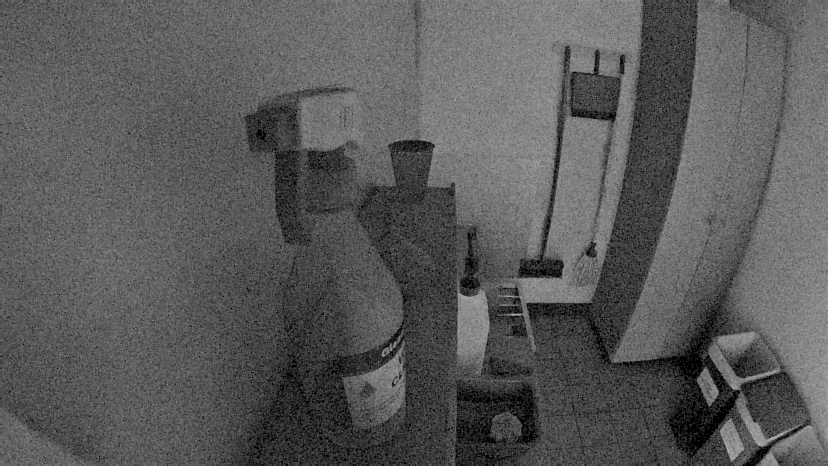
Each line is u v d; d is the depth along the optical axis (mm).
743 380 972
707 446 1062
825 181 780
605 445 1421
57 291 106
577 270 2081
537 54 1602
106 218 137
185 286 201
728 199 1278
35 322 92
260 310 303
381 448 277
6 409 68
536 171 1879
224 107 233
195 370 205
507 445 634
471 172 1929
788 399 789
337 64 485
